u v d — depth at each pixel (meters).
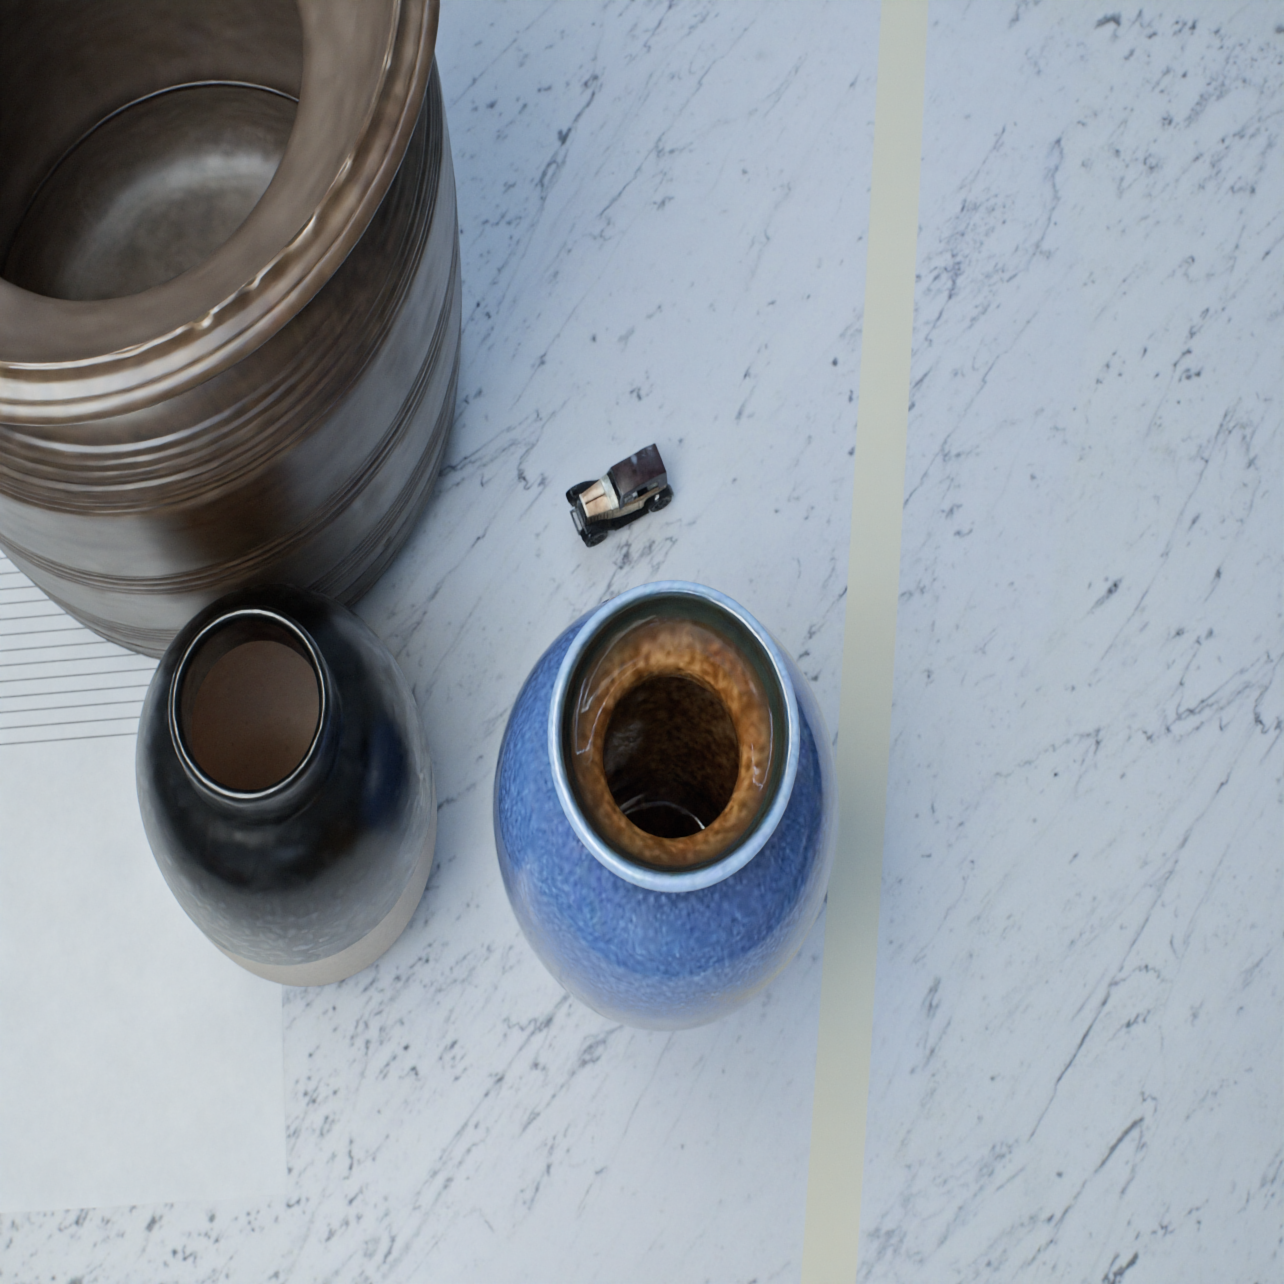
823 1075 1.007
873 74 1.137
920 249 1.113
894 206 1.118
